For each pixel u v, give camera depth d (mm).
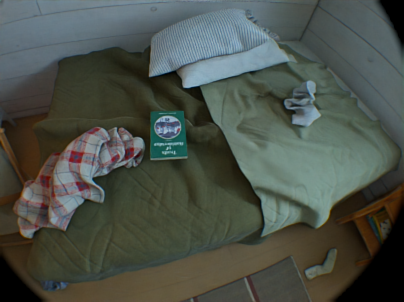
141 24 1256
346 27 1263
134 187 742
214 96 991
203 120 963
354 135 940
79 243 614
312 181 732
